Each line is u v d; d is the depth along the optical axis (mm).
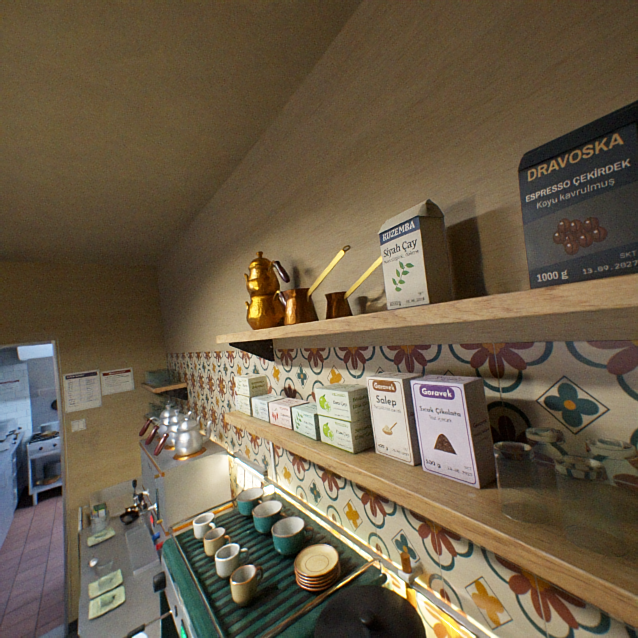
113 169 1478
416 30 750
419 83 749
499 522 464
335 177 994
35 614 2993
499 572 694
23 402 5641
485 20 638
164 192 1724
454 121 690
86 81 1020
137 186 1640
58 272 2832
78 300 2880
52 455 5724
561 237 440
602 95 517
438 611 825
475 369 686
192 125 1233
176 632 1158
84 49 923
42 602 3111
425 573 844
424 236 614
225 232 1732
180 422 1865
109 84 1033
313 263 1120
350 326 644
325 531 1071
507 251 624
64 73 991
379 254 874
